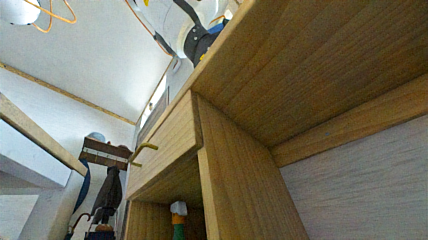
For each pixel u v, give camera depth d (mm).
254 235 178
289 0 161
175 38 288
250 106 291
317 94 274
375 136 292
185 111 232
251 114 311
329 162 339
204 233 536
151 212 434
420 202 235
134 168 414
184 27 275
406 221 240
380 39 199
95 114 2315
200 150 198
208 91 256
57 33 1565
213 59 210
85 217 1674
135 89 2189
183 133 217
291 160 381
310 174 362
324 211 324
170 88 1547
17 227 1318
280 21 177
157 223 431
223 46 197
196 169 247
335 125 326
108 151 2119
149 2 285
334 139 321
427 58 225
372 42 202
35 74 1923
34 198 1467
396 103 264
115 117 2545
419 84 249
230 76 234
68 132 1939
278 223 244
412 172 248
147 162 327
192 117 208
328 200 323
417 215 234
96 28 1545
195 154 206
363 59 222
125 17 1482
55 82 2031
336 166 327
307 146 360
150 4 285
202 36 275
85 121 2158
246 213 188
